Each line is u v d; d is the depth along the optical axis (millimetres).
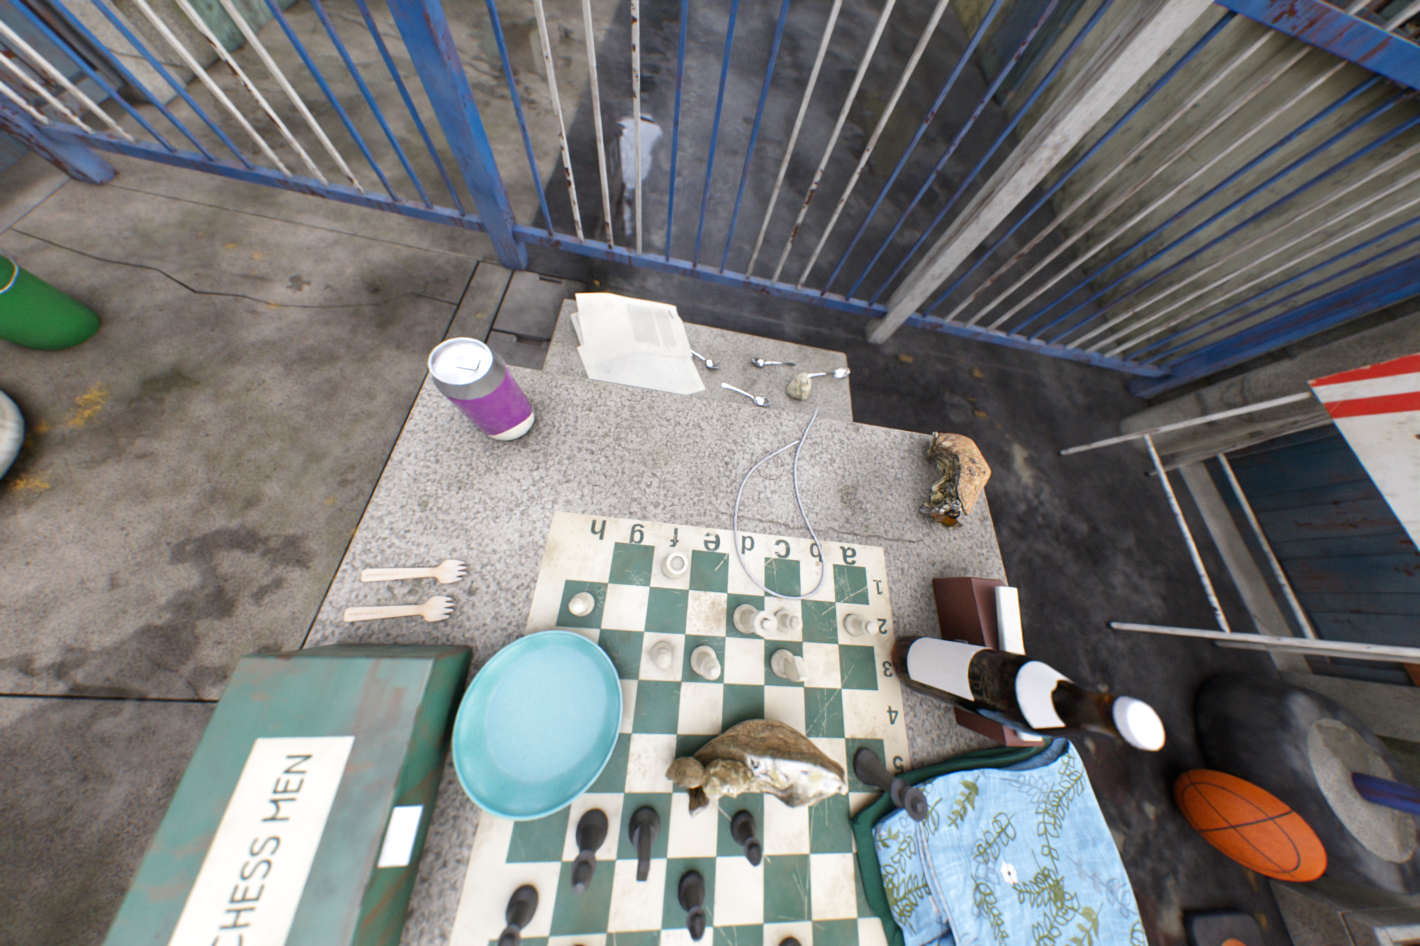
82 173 1145
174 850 195
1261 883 1050
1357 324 1277
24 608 778
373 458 1025
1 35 1049
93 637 781
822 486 444
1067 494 1478
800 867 301
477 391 295
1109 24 2210
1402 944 918
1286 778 1006
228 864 197
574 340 797
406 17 767
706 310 1481
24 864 654
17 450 854
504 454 384
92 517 857
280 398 1038
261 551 895
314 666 235
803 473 445
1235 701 1142
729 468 429
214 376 1027
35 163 1165
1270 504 1441
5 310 866
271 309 1132
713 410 455
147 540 861
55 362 964
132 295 1068
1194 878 1021
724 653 351
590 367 775
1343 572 1268
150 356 1014
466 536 347
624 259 1314
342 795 215
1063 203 2349
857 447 476
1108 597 1326
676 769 286
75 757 713
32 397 925
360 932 205
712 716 330
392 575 321
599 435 413
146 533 865
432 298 1261
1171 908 981
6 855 654
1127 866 1000
